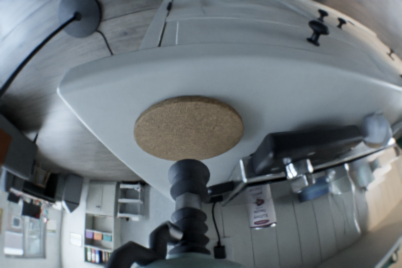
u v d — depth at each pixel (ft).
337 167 0.484
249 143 0.506
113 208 8.760
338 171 0.599
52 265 5.872
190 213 0.190
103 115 0.326
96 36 2.145
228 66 0.253
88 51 2.353
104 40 2.256
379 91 0.283
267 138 0.368
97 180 9.831
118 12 1.884
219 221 1.432
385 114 0.409
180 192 0.236
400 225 0.531
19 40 1.491
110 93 0.274
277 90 0.302
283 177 0.476
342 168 0.549
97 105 0.296
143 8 1.921
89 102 0.285
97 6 1.657
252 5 0.882
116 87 0.264
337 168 0.507
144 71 0.248
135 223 9.299
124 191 10.525
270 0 1.091
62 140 4.934
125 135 0.407
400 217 0.656
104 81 0.250
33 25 1.434
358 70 0.261
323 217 1.319
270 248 1.234
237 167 0.548
